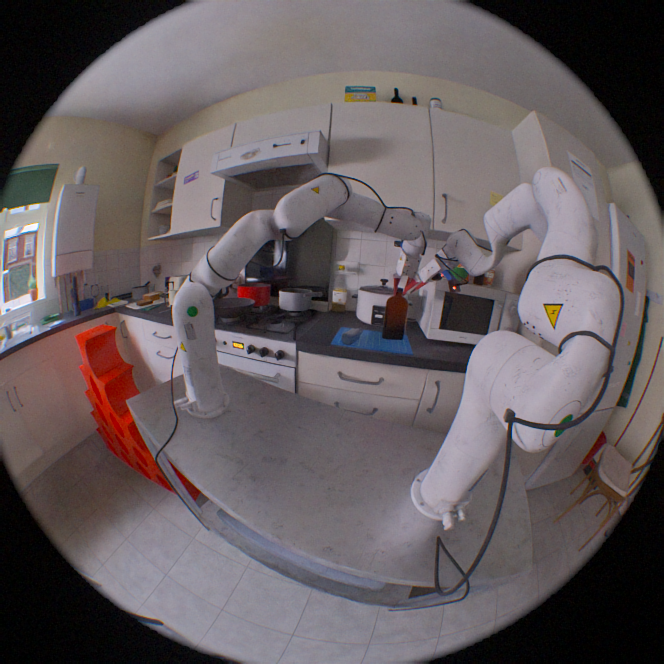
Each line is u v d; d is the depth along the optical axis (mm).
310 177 1044
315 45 555
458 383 725
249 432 439
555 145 316
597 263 403
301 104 1024
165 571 292
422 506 261
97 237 1129
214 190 1025
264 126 857
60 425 545
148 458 689
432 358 718
